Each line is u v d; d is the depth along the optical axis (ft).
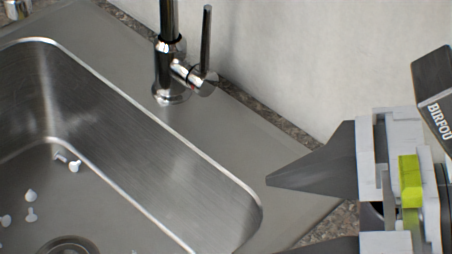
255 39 2.845
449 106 1.155
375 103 2.524
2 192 3.369
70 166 3.456
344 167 1.485
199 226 3.010
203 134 2.846
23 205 3.314
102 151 3.374
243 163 2.734
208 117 2.919
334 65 2.586
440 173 1.325
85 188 3.396
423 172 1.325
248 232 2.746
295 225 2.516
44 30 3.332
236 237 2.836
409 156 1.358
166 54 2.823
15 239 3.172
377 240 1.256
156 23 3.319
